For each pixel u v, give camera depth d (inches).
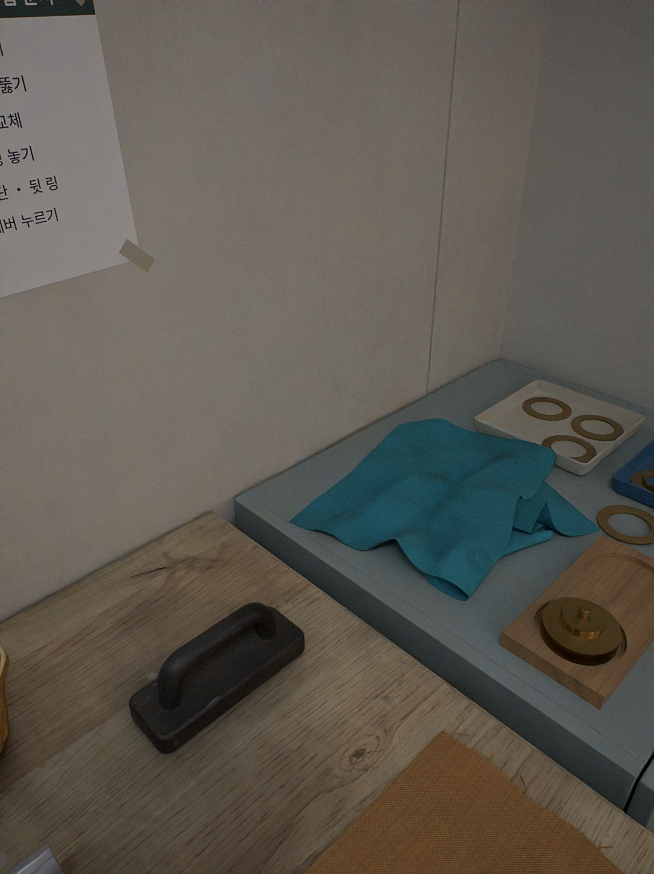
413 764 19.45
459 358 41.22
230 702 21.04
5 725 19.74
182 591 25.74
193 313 25.92
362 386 35.30
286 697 21.59
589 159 35.84
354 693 21.70
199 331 26.45
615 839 17.71
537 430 35.56
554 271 39.67
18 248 20.41
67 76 19.59
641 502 30.17
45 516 24.63
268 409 30.89
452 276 37.39
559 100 35.83
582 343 40.09
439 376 40.35
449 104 31.87
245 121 24.38
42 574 25.48
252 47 23.48
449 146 33.03
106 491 26.15
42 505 24.37
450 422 36.69
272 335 29.32
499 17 32.08
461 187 34.94
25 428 22.79
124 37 20.33
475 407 38.13
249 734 20.46
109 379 24.38
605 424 36.04
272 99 24.84
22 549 24.46
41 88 19.22
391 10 27.26
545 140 37.17
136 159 22.02
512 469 31.87
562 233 38.45
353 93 27.47
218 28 22.34
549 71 35.65
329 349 32.34
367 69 27.52
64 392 23.31
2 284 20.47
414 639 24.58
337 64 26.35
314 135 26.86
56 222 20.92
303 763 19.63
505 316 43.28
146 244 23.42
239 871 17.12
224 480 30.59
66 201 20.90
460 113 32.68
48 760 19.79
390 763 19.61
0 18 17.89
